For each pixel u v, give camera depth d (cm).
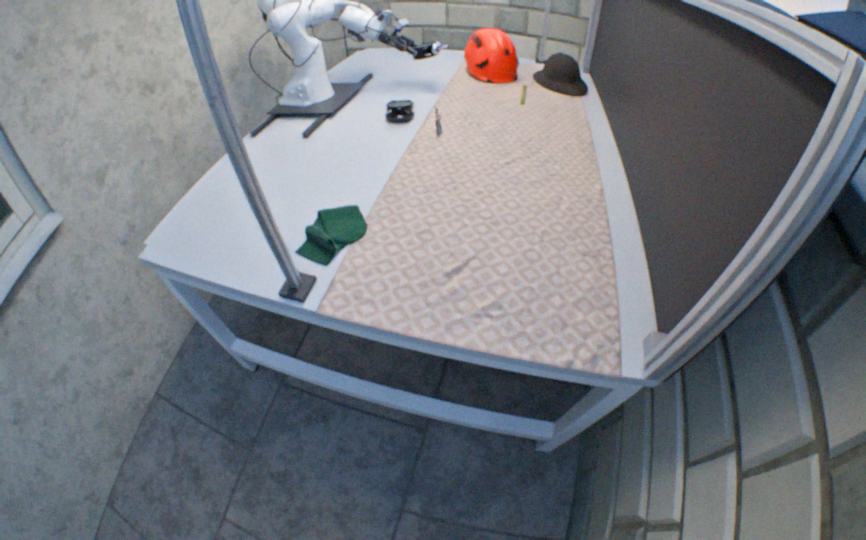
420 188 82.7
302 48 98.5
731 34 32.2
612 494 72.9
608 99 110.0
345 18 104.0
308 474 104.0
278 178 88.5
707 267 42.7
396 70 140.9
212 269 68.3
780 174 26.1
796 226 21.5
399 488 101.9
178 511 88.7
